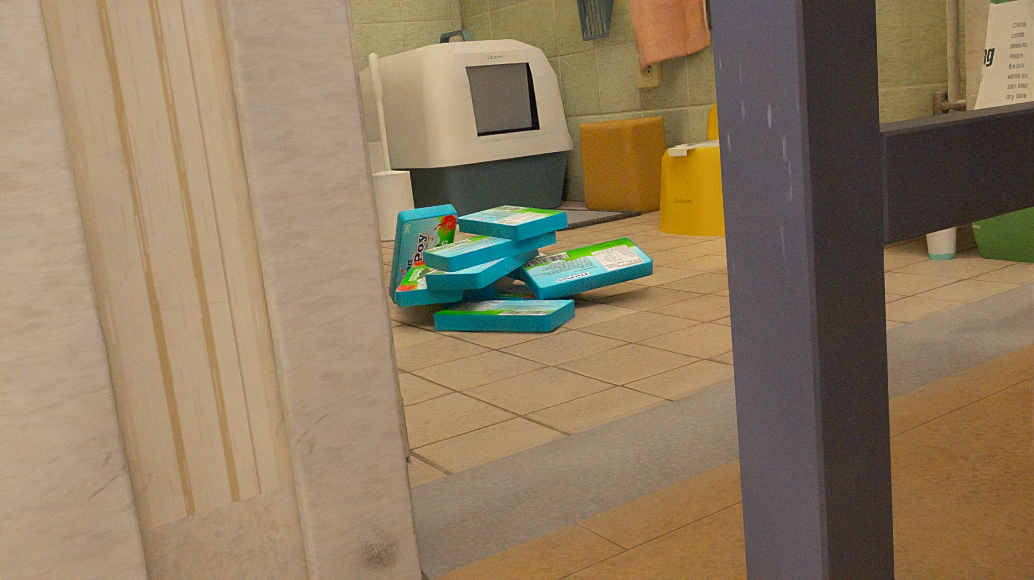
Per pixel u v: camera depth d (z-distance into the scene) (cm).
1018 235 112.3
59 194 38.7
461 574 50.4
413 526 49.3
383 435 47.8
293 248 44.3
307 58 43.8
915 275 112.6
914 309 96.5
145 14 40.9
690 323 100.6
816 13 28.7
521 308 107.7
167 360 42.8
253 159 42.9
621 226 185.5
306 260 44.7
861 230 30.8
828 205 29.8
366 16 257.5
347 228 45.7
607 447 65.8
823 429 30.7
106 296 41.2
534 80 223.4
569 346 96.3
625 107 219.7
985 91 113.2
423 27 267.1
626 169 200.5
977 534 48.9
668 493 57.9
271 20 42.7
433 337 106.8
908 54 157.0
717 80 31.5
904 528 50.3
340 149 45.1
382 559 48.5
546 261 116.3
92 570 40.8
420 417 78.1
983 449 59.6
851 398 31.4
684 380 80.7
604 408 75.4
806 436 31.1
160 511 43.3
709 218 160.2
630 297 117.3
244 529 45.6
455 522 56.2
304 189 44.3
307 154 44.2
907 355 79.8
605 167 206.8
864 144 30.5
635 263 113.9
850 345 31.1
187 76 42.1
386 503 48.3
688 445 64.6
